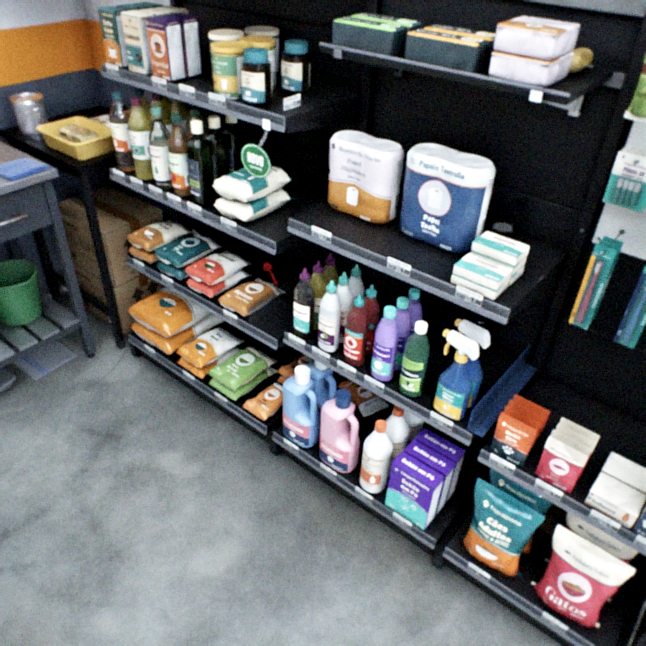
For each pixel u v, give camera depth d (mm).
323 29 1666
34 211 2044
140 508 1918
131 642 1575
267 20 1780
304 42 1561
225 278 2020
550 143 1400
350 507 1944
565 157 1392
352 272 1678
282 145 1979
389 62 1265
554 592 1469
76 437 2157
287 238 1669
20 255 2575
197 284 2019
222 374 2100
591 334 1557
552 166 1422
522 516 1464
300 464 2059
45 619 1617
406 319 1559
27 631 1589
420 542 1799
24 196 1994
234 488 1993
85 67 2524
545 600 1512
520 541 1491
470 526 1620
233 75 1536
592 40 1243
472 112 1492
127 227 2419
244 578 1733
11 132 2310
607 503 1305
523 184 1491
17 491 1957
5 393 2331
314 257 2130
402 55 1295
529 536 1482
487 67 1224
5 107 2337
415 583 1733
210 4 1899
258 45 1563
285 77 1599
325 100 1585
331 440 1806
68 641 1571
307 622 1632
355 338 1610
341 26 1313
